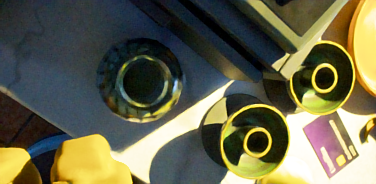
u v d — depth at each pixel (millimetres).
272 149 352
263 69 291
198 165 369
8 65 309
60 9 315
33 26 311
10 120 1152
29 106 318
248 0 231
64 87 324
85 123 333
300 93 364
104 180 86
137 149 349
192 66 355
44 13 312
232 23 248
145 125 349
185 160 365
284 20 237
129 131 345
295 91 361
